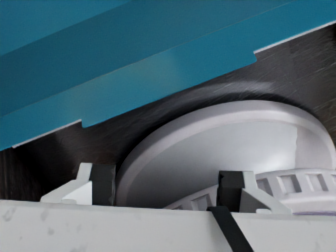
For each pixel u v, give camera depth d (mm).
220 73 345
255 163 678
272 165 685
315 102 702
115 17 443
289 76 665
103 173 272
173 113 673
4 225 218
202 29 381
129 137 687
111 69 384
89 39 430
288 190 552
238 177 275
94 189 268
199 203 559
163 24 406
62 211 228
